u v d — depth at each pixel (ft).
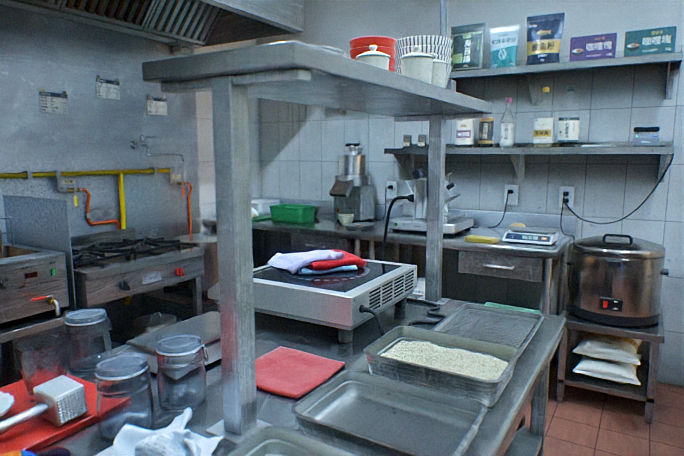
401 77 3.020
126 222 10.110
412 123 11.052
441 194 4.979
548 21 8.805
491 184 10.328
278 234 13.403
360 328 4.368
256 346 3.960
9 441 2.565
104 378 2.586
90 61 9.215
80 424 2.754
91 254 8.103
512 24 9.735
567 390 8.879
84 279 7.264
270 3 8.792
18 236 7.937
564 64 8.473
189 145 11.336
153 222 10.665
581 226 9.551
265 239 13.660
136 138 10.159
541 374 3.658
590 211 9.439
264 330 4.319
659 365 9.168
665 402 8.450
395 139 11.309
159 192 10.738
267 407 3.008
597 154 9.260
